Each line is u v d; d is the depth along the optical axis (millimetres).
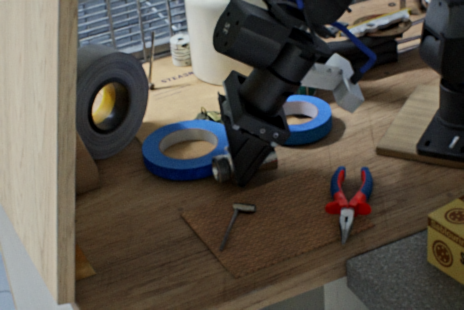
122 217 1462
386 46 1727
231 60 1696
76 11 1149
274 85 1394
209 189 1499
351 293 1427
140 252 1396
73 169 1232
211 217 1440
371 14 1768
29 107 1290
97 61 1514
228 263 1357
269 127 1404
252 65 1371
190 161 1519
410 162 1512
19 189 1387
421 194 1447
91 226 1451
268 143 1445
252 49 1346
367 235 1385
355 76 1416
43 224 1306
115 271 1368
